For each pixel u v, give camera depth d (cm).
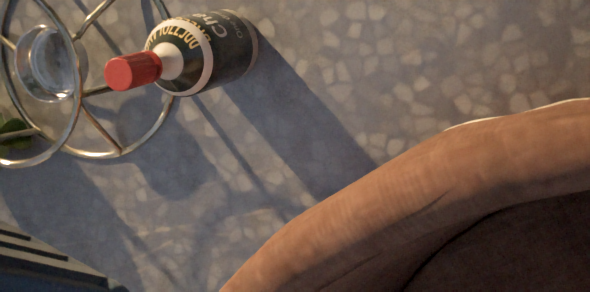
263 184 48.2
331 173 46.5
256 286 30.4
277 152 47.4
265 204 48.4
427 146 29.1
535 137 26.1
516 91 42.0
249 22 46.1
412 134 44.4
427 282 44.1
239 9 46.3
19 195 54.7
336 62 45.0
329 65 45.2
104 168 51.9
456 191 27.1
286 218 48.1
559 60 40.9
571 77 40.9
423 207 27.7
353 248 29.0
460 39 42.4
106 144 51.4
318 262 29.5
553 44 40.8
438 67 43.1
